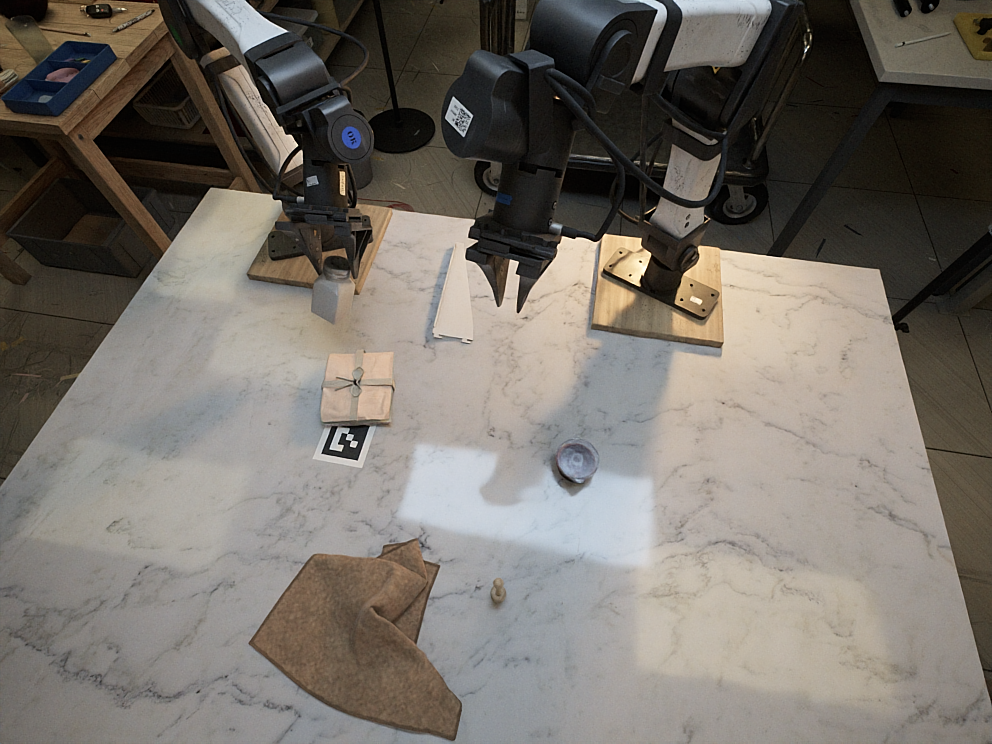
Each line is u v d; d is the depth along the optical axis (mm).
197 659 628
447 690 596
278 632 639
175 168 1963
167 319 902
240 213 1038
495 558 681
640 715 588
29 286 1940
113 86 1306
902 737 572
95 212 2136
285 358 854
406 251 973
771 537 687
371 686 603
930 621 631
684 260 769
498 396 807
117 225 2053
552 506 715
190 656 630
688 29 422
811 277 917
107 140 2067
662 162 1779
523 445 763
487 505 718
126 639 641
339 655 624
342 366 813
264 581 673
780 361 828
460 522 707
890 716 582
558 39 375
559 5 370
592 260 950
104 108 1326
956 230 1978
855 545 679
